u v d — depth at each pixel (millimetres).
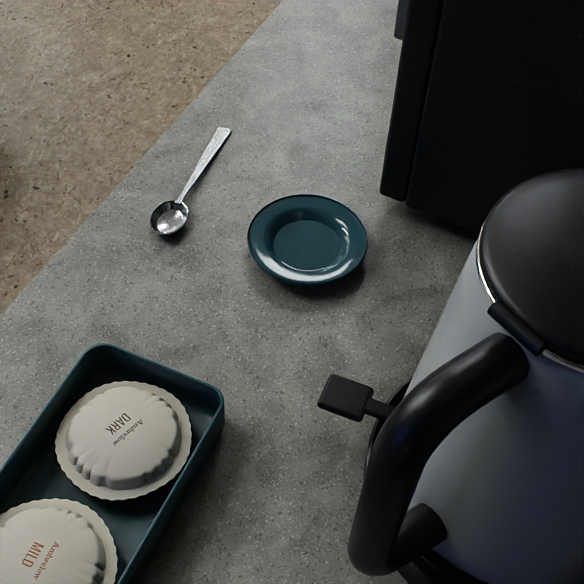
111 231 716
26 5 2418
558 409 413
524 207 435
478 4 576
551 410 415
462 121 643
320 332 664
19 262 1889
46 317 664
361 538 450
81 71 2263
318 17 894
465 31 593
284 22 887
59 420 604
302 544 566
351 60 855
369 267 703
